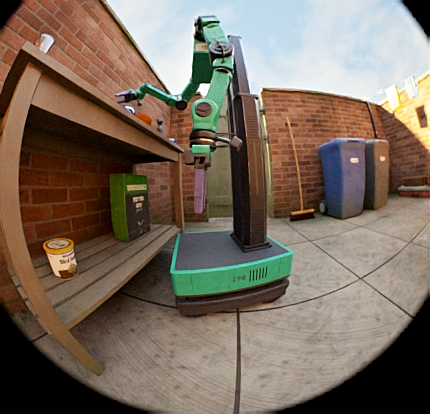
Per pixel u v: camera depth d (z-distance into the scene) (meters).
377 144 1.085
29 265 0.079
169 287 0.574
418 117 0.649
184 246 0.586
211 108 0.339
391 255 0.326
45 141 0.360
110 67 0.774
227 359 0.183
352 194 1.156
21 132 0.104
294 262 0.705
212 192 1.878
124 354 0.145
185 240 0.656
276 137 1.840
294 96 1.853
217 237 0.688
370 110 1.616
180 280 0.378
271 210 1.773
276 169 1.807
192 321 0.361
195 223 1.805
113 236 0.693
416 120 0.713
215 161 1.907
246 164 0.555
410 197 0.859
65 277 0.227
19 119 0.095
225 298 0.395
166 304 0.448
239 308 0.424
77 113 0.244
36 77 0.108
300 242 0.960
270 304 0.417
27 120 0.228
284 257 0.432
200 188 0.322
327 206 1.447
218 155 1.909
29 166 0.306
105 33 0.613
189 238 0.683
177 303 0.368
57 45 0.302
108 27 0.615
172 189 1.939
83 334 0.146
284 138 1.829
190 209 1.889
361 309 0.179
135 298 0.451
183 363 0.164
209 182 1.893
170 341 0.252
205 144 0.334
